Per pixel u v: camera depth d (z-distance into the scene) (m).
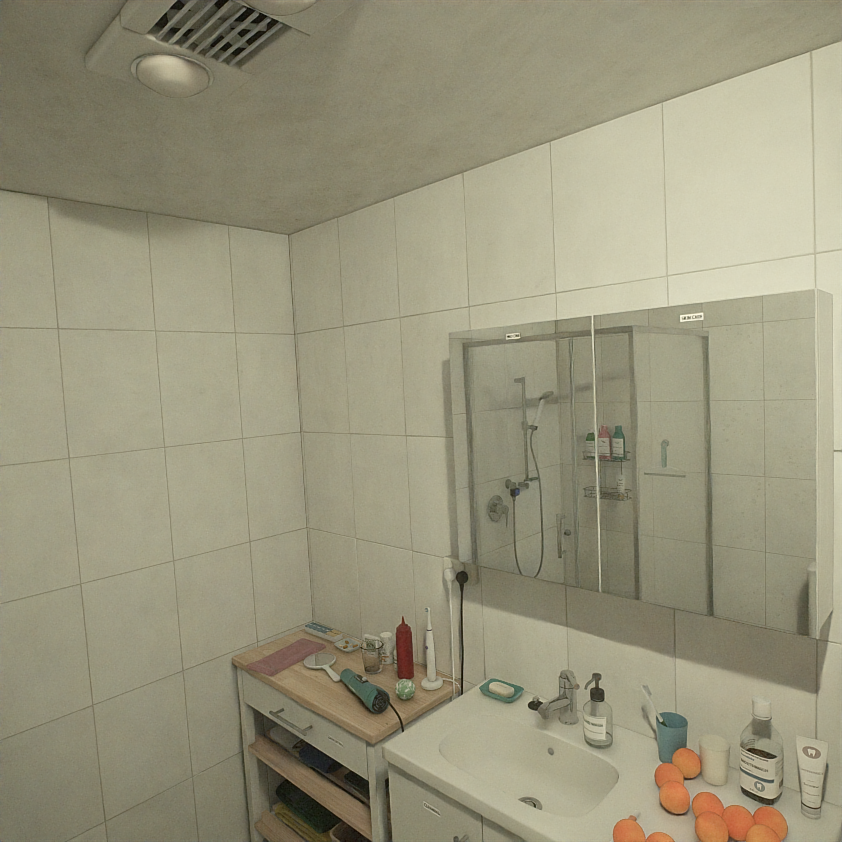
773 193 1.242
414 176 1.813
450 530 1.950
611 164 1.477
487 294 1.770
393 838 1.573
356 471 2.254
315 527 2.465
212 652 2.209
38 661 1.801
